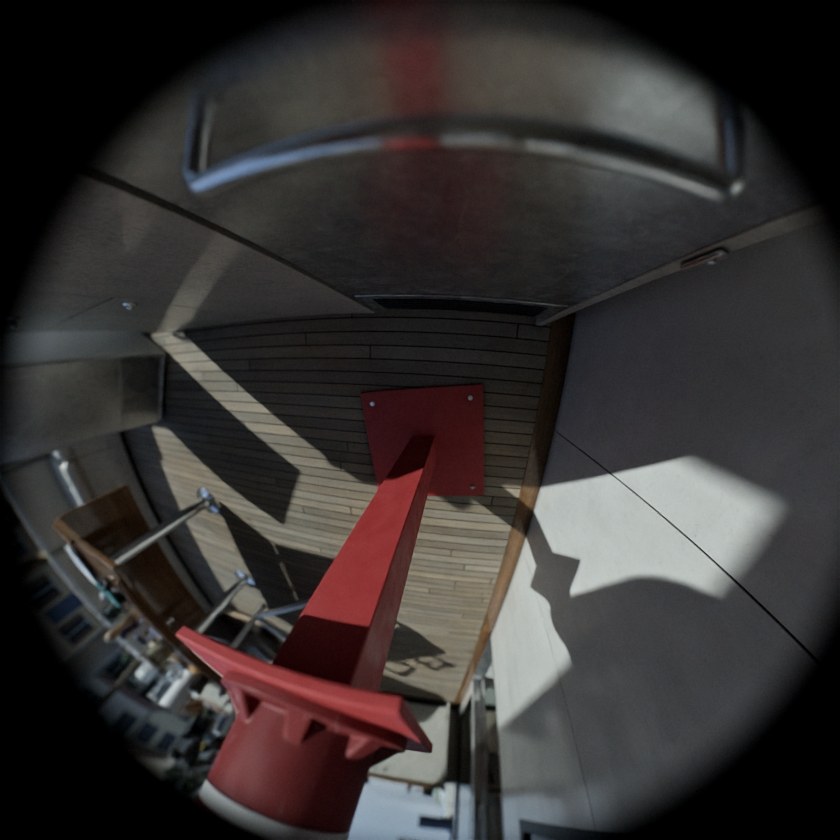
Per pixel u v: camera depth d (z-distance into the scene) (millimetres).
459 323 765
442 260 306
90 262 152
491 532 1051
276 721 113
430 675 1738
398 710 107
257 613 1495
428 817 2030
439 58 56
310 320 805
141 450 1189
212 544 1407
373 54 53
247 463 1074
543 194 149
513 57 53
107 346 645
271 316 703
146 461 1218
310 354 850
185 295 368
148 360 815
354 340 818
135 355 741
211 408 987
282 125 85
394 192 162
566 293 386
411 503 462
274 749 95
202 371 923
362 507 1076
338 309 649
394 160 125
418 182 150
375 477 1008
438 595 1255
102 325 448
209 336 859
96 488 956
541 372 791
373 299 550
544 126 65
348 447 971
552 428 856
